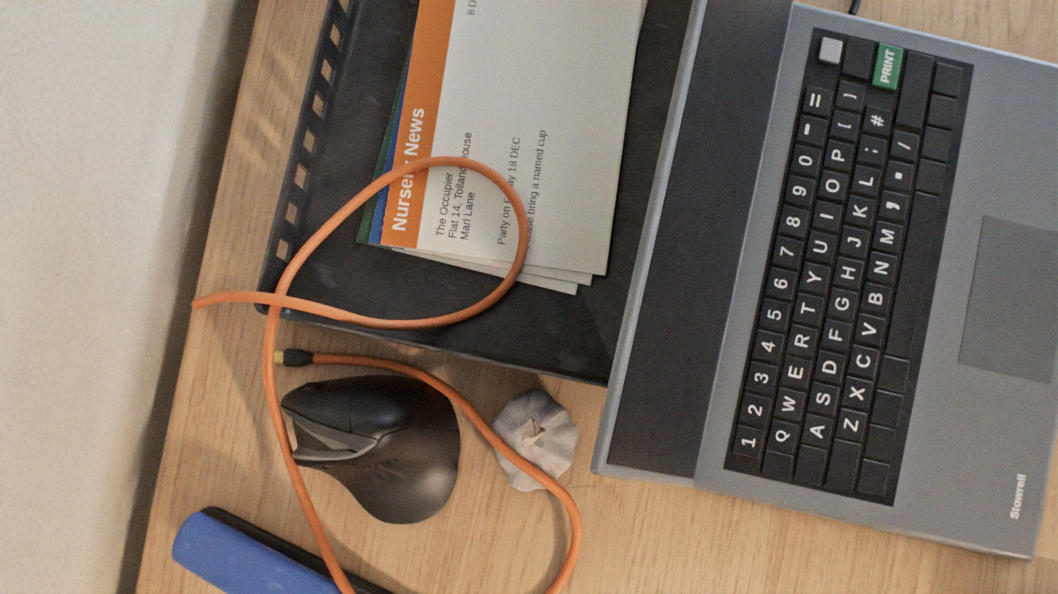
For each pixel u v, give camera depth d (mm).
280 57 748
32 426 563
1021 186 722
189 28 684
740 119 628
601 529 711
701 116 538
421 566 707
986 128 726
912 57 731
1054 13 753
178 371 775
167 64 660
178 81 682
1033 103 729
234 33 769
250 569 654
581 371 719
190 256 760
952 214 719
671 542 710
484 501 713
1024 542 694
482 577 707
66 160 552
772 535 710
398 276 726
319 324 666
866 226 718
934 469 699
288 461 683
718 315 667
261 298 659
